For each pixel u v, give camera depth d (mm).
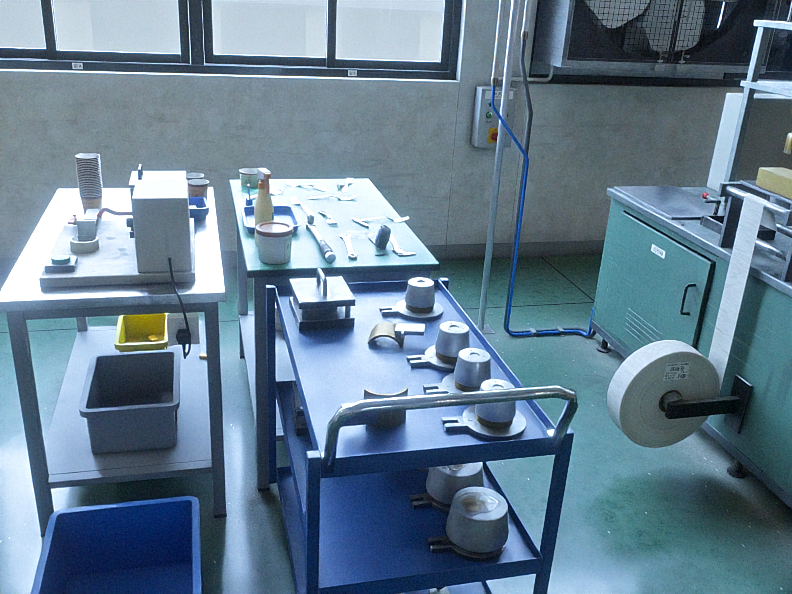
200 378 2942
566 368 3621
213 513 2530
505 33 4444
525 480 2791
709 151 5079
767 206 2529
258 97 4251
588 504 2682
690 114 4938
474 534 1691
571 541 2499
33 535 2388
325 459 1446
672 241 3100
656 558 2447
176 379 2583
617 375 2774
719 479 2863
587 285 4637
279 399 2267
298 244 2543
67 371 2936
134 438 2463
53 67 4010
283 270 2330
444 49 4480
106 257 2309
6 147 4041
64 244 2393
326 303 2018
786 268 2512
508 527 1750
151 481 2667
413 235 2697
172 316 2160
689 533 2568
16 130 4021
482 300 3885
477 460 1554
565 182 4912
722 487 2817
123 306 2165
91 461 2422
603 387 3470
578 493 2737
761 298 2645
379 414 1605
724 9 4851
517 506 2650
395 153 4565
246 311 3451
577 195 4969
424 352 1954
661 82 4878
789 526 2631
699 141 5031
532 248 5039
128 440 2461
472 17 4362
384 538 1772
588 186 4963
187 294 2168
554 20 4333
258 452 2585
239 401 3187
